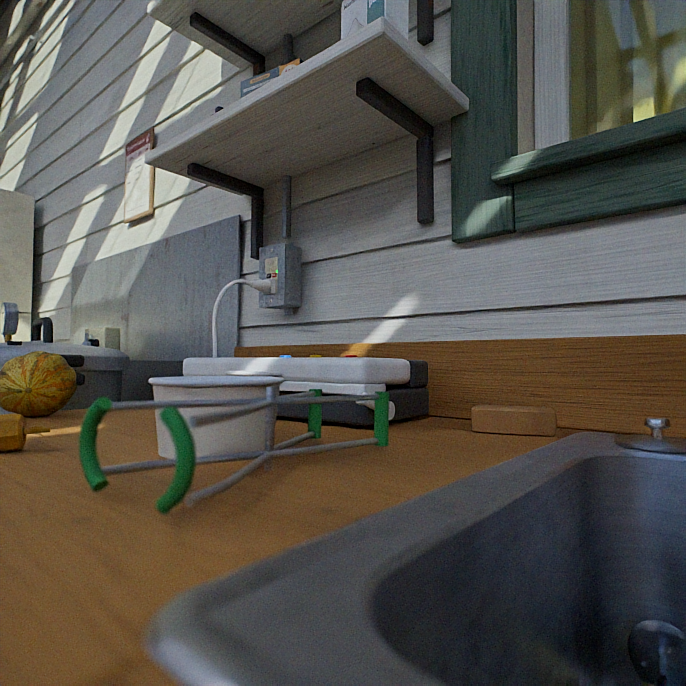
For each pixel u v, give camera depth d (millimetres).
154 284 1252
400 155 765
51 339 923
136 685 114
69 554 191
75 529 219
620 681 382
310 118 698
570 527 347
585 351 552
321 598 152
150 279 1267
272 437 338
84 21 1675
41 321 936
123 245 1409
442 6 723
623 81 723
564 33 679
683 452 400
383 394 404
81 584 166
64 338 1679
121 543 203
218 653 120
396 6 606
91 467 265
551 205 596
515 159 603
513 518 270
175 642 126
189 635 128
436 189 723
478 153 662
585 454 398
